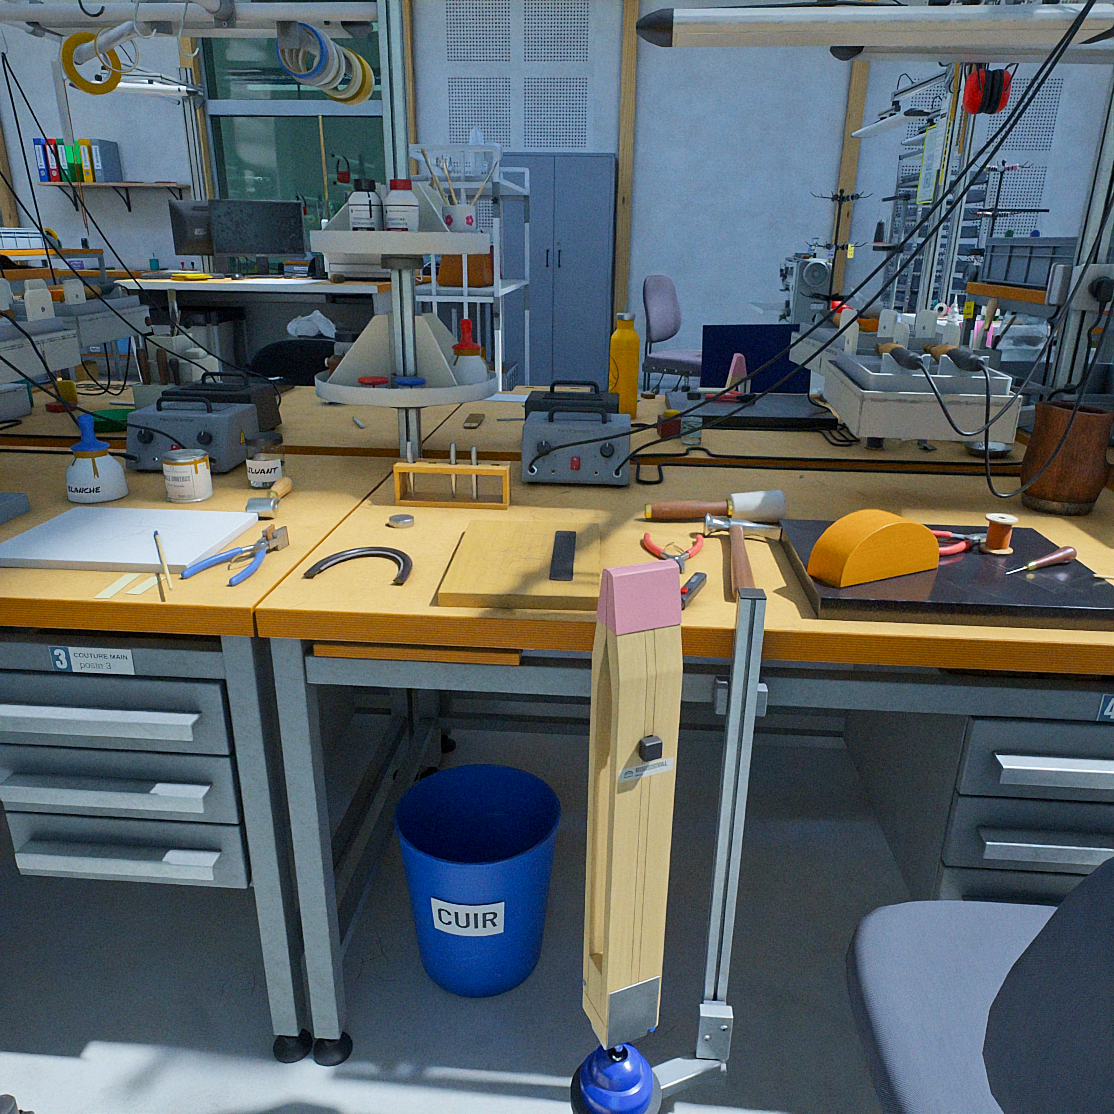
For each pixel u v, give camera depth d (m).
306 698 1.136
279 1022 1.335
